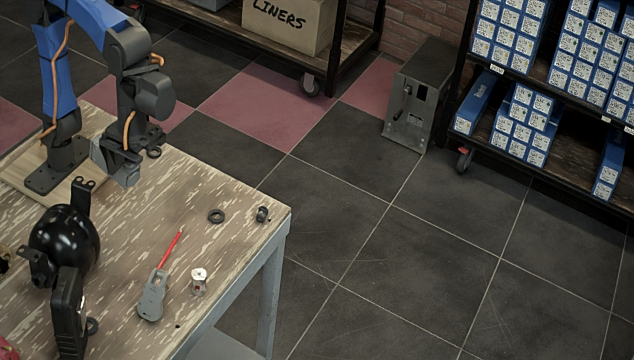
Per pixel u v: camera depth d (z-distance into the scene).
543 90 2.744
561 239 2.907
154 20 3.785
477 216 2.943
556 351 2.450
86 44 3.526
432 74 3.136
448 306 2.552
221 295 1.397
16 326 1.247
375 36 3.567
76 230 1.274
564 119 3.257
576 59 2.639
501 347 2.437
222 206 1.568
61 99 1.434
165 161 1.654
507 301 2.606
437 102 3.269
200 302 1.362
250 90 3.397
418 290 2.592
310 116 3.304
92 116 1.743
